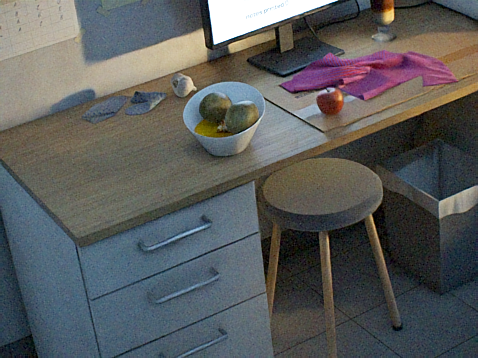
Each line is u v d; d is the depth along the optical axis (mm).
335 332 3015
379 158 3461
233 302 2513
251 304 2542
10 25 2699
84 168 2521
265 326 2588
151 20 2893
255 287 2530
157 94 2808
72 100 2856
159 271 2378
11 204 2691
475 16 3014
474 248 3081
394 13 3161
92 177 2475
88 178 2473
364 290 3180
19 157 2621
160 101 2809
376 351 2909
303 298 3189
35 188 2463
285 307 3161
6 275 2931
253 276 2516
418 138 3456
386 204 3210
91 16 2803
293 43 3017
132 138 2632
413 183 3260
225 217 2418
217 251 2439
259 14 2836
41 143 2676
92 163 2539
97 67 2860
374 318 3047
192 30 2965
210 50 3014
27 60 2755
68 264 2374
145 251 2342
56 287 2548
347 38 3030
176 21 2931
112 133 2673
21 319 3001
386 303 3104
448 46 2873
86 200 2379
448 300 3068
